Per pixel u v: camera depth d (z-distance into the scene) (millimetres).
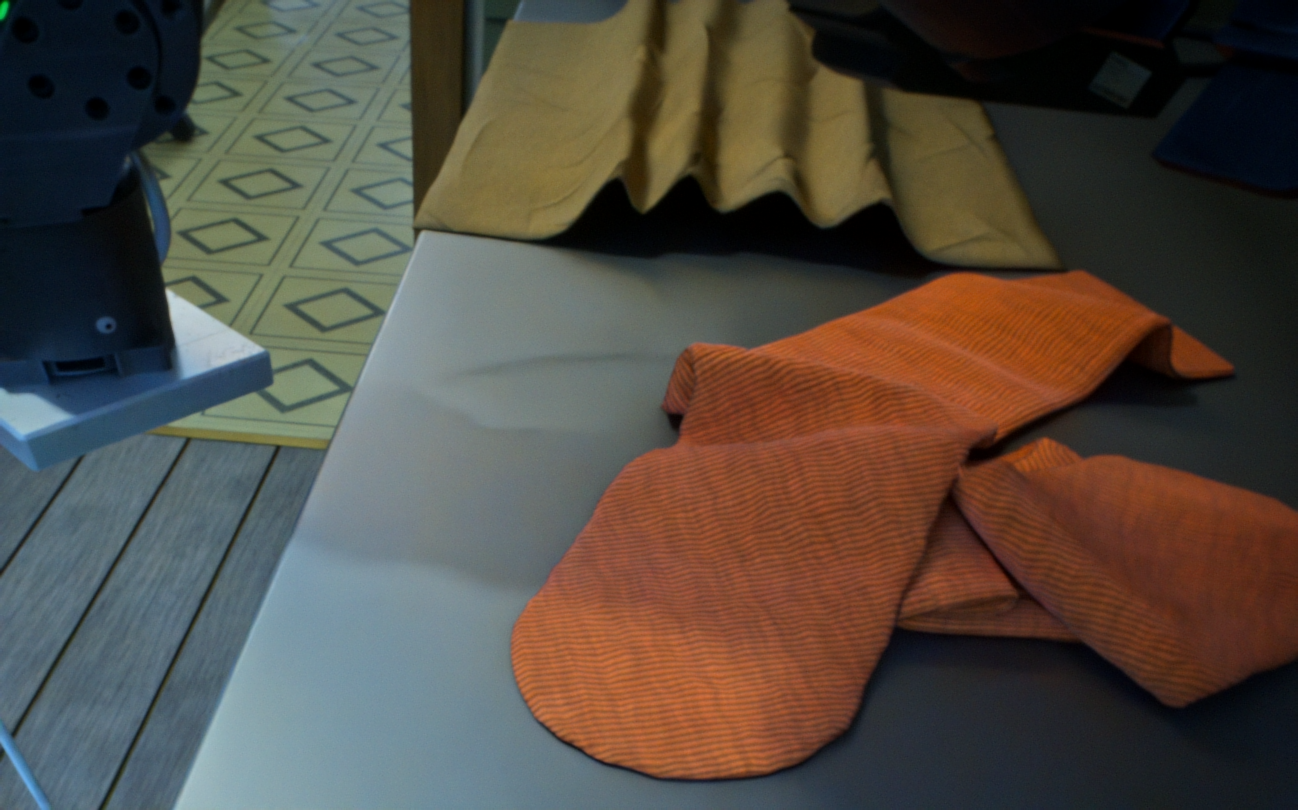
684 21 612
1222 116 181
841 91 519
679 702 270
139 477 1686
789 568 301
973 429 314
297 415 1813
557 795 253
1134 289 435
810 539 302
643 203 447
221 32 3205
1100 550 287
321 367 1919
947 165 514
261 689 275
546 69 598
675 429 360
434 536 319
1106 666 286
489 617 295
